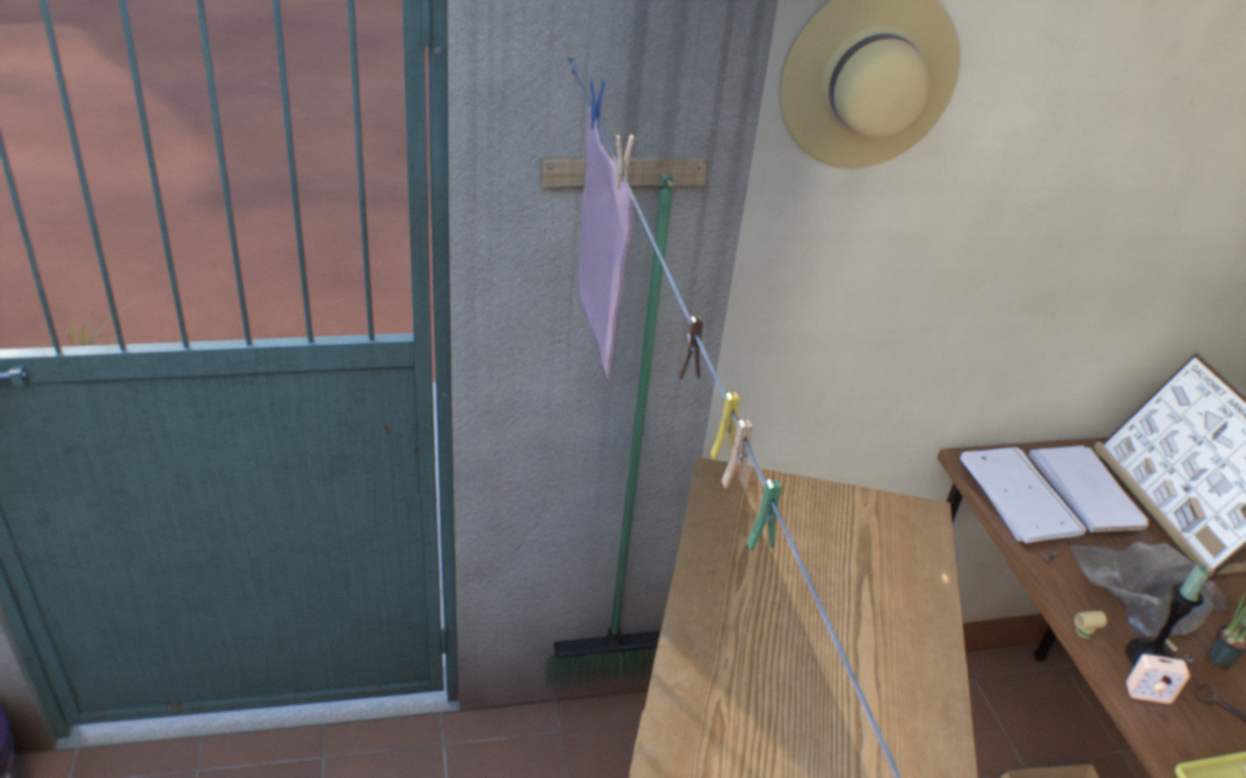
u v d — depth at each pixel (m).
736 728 1.494
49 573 2.150
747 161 1.858
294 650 2.445
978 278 2.133
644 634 2.543
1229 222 2.184
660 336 2.054
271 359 1.937
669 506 2.346
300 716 2.570
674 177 1.830
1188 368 2.321
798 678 1.580
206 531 2.171
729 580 1.738
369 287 1.901
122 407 1.945
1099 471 2.339
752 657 1.606
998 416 2.395
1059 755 2.681
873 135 1.776
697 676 1.566
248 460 2.082
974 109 1.889
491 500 2.223
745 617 1.673
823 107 1.810
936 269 2.096
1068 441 2.477
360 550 2.295
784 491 1.940
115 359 1.866
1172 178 2.080
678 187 1.862
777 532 1.846
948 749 1.494
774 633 1.650
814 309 2.093
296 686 2.524
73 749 2.424
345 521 2.234
